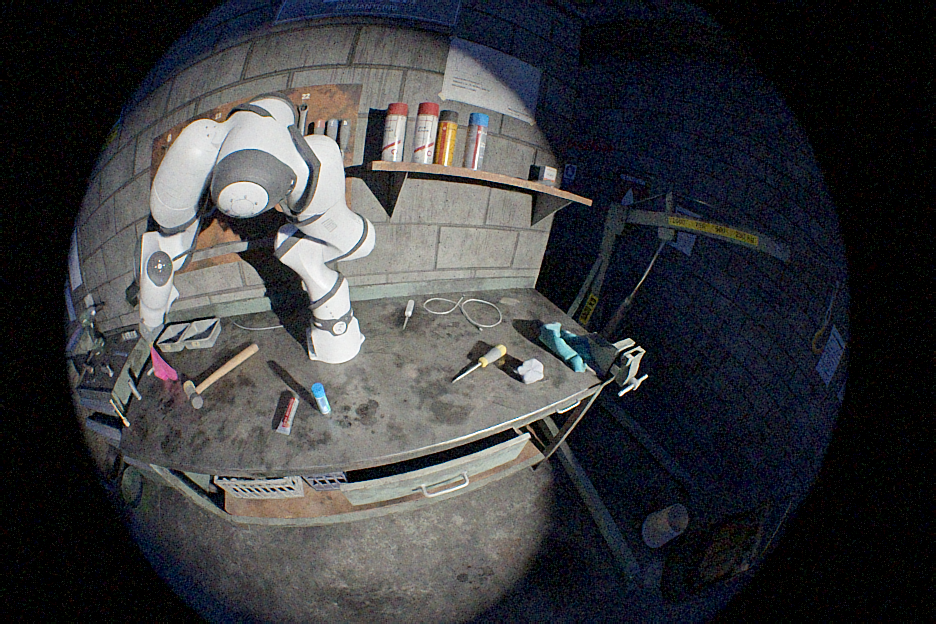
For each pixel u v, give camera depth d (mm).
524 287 1276
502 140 821
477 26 472
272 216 639
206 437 329
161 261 207
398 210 844
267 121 173
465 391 642
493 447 522
